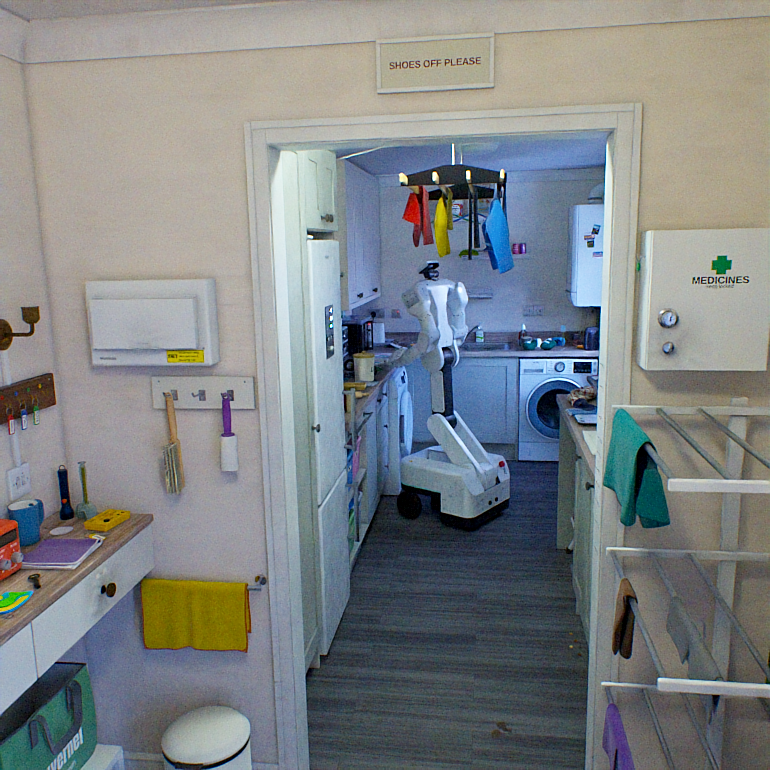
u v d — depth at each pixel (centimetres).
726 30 175.6
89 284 203.5
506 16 180.5
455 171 273.8
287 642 222.7
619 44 179.5
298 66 191.3
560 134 187.4
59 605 167.9
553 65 182.5
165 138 200.0
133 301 199.6
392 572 395.7
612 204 186.6
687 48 177.5
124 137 201.5
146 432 217.4
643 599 205.2
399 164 538.0
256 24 188.1
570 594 366.3
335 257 321.2
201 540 221.6
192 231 203.8
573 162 550.6
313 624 290.7
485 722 269.3
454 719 271.4
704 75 178.1
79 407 219.0
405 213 319.2
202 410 213.5
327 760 251.1
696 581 202.1
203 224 203.0
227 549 220.9
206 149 198.9
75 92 201.1
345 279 492.4
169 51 194.6
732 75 177.2
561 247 614.1
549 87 183.6
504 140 195.8
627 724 213.0
